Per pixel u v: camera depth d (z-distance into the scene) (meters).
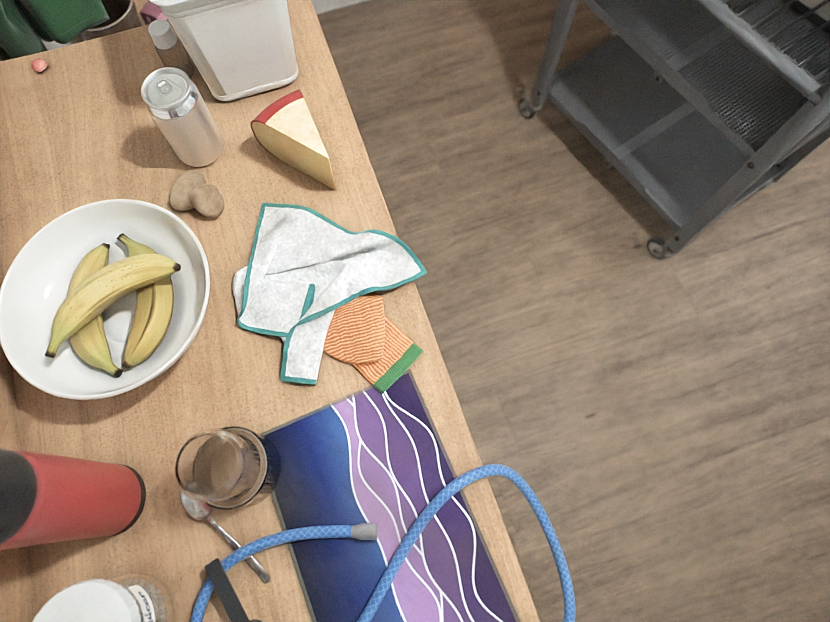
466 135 1.854
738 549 1.423
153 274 0.632
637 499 1.467
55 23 0.897
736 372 1.575
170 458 0.645
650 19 1.377
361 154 0.779
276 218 0.745
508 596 0.590
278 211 0.749
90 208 0.669
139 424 0.659
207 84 0.780
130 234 0.697
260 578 0.600
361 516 0.618
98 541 0.616
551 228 1.734
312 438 0.647
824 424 1.524
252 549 0.594
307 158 0.723
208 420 0.659
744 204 1.751
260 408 0.663
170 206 0.756
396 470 0.634
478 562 0.601
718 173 1.631
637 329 1.621
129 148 0.788
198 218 0.749
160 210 0.664
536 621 0.584
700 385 1.564
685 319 1.629
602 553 1.425
